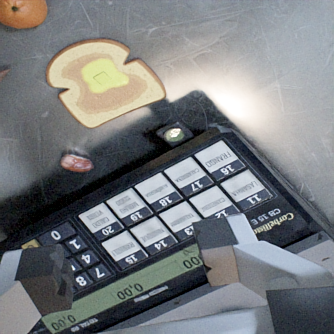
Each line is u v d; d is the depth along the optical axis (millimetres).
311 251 536
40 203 713
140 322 584
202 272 578
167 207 586
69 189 703
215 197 568
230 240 126
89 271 608
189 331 89
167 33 579
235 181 562
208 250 124
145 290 594
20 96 608
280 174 679
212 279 131
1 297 118
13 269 127
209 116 654
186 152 579
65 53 570
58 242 622
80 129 645
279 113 663
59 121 635
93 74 589
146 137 664
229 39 592
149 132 660
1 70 585
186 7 563
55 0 543
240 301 576
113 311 606
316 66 627
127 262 596
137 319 592
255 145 691
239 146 569
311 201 768
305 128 683
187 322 92
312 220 556
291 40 601
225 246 124
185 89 626
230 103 646
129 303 601
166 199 582
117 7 555
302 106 661
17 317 123
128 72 592
